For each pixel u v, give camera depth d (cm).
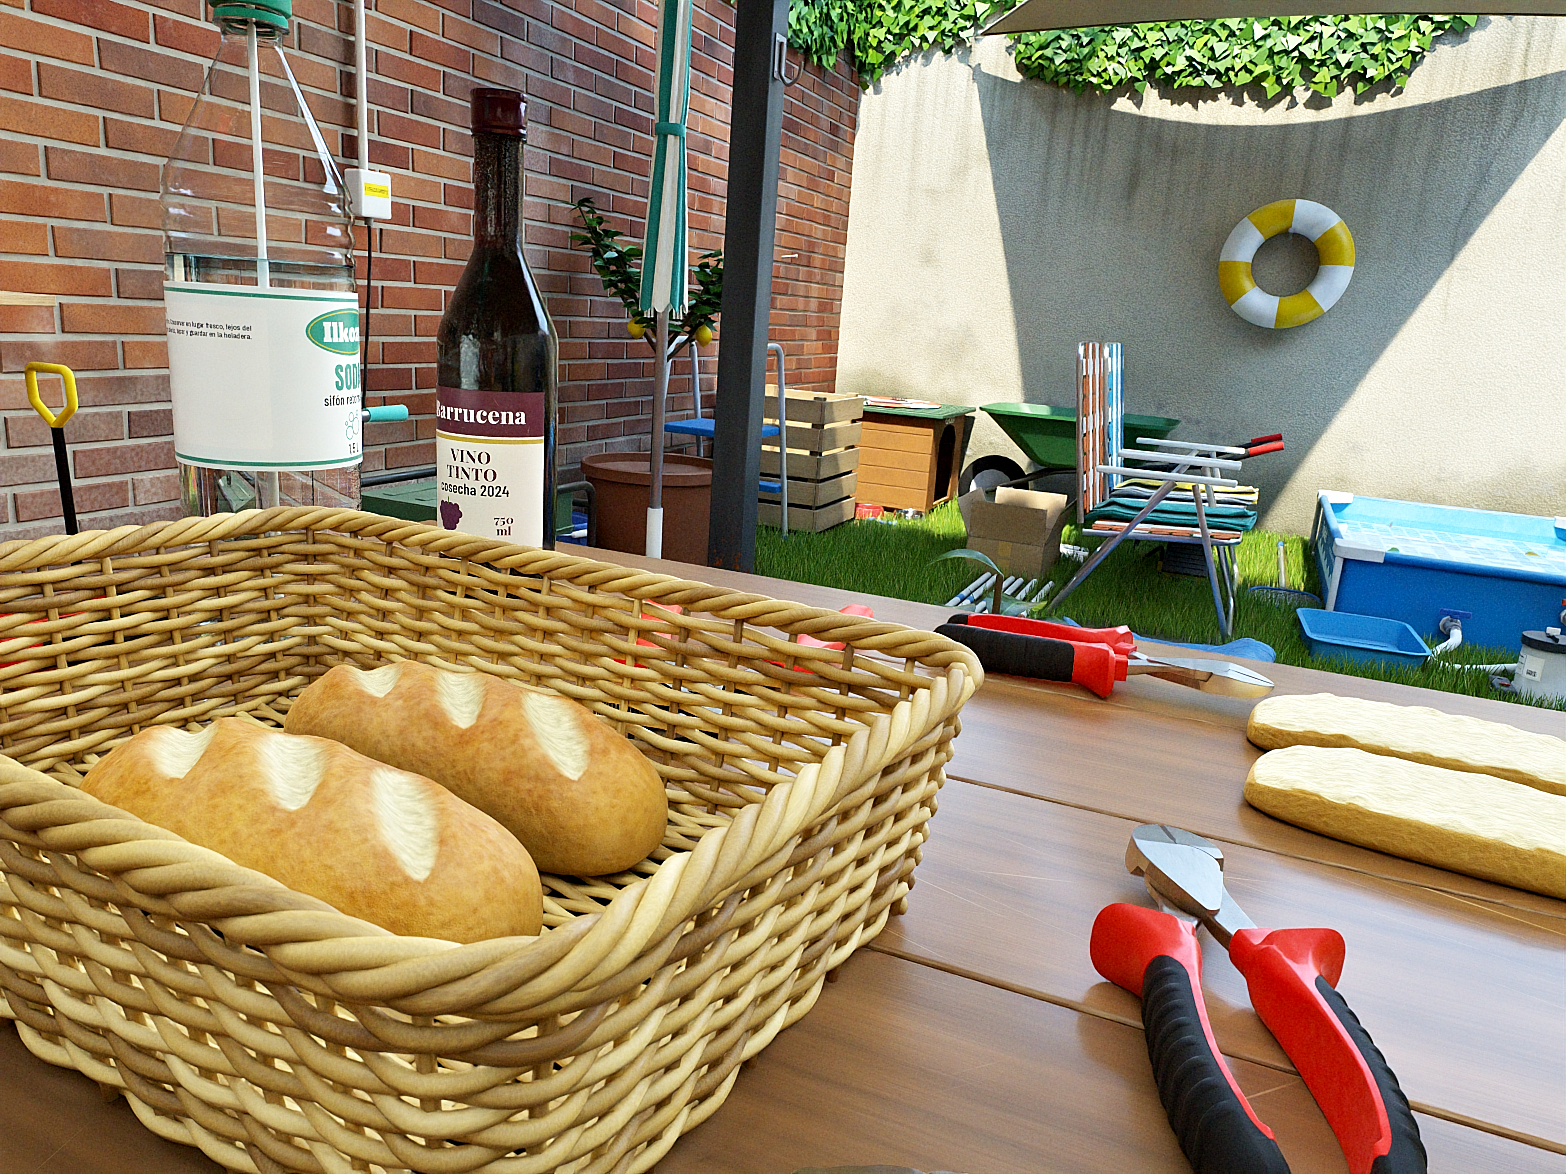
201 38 232.7
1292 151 502.8
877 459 542.9
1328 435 520.5
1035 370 568.2
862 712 37.6
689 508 356.8
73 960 23.8
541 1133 18.7
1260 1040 30.9
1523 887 40.4
